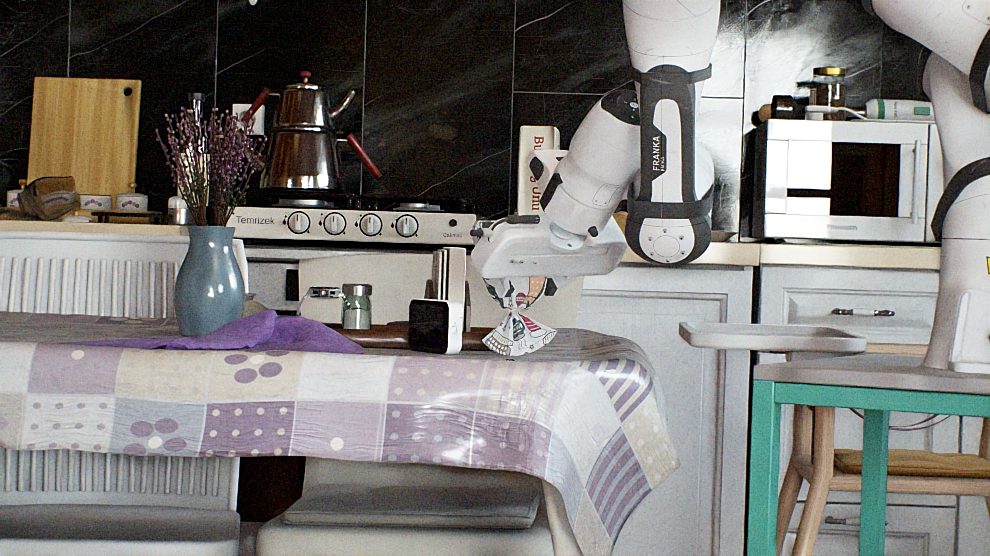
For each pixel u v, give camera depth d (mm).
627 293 4462
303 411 2559
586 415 2613
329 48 5064
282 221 4520
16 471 3611
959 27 2376
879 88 5017
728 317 4451
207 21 5074
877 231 4652
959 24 2376
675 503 4463
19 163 5098
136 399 2562
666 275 4455
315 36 5065
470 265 3775
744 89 5029
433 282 3053
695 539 4463
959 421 4473
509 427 2556
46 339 2901
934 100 2489
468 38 5051
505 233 2725
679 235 2603
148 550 3230
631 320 4460
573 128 5046
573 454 2590
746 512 4627
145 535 3321
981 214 2414
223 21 5072
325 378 2561
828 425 3346
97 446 2568
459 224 4505
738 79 5028
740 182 5034
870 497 2702
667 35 2518
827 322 4465
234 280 3044
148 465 3651
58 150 5048
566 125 5046
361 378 2559
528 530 3296
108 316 3422
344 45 5062
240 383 2562
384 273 3770
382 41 5059
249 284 4486
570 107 5045
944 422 4454
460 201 4536
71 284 3677
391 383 2557
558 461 2552
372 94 5063
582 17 5040
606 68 5040
